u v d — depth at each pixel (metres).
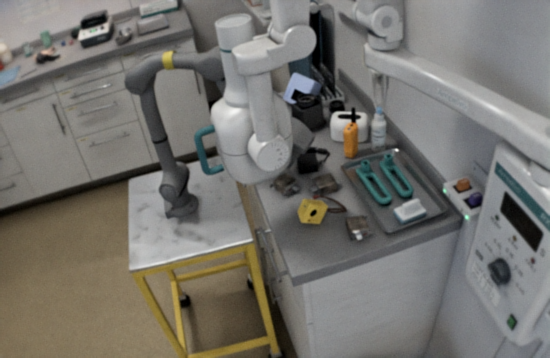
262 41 0.751
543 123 0.594
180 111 2.609
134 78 1.083
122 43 2.273
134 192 1.490
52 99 2.306
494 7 0.707
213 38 2.981
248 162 0.904
